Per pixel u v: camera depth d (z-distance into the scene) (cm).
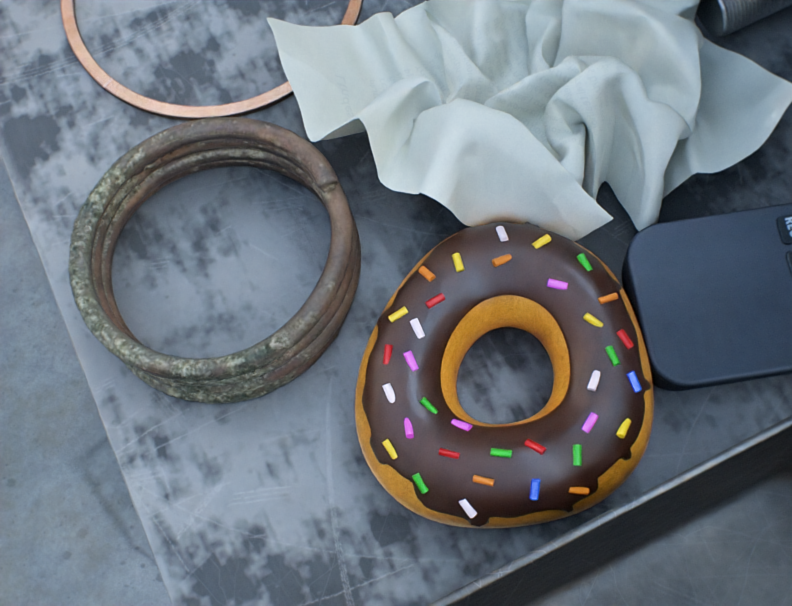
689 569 39.1
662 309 40.2
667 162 40.6
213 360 39.4
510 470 36.5
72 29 47.6
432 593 39.6
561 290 39.0
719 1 43.8
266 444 41.7
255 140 42.3
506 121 39.7
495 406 41.6
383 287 43.4
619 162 42.9
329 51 44.7
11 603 102.4
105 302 41.6
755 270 40.5
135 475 41.6
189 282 43.9
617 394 37.7
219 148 43.9
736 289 40.3
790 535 39.2
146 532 40.9
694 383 39.3
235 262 44.1
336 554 40.3
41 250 44.7
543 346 42.3
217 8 47.9
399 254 43.8
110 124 46.4
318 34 45.0
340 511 40.7
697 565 39.1
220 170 45.4
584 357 38.3
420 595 39.6
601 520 35.1
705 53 45.5
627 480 40.5
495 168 40.2
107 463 106.1
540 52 44.0
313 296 39.8
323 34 45.1
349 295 41.8
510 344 42.4
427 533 40.3
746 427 40.8
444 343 39.1
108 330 40.0
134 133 46.2
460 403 41.7
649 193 41.4
